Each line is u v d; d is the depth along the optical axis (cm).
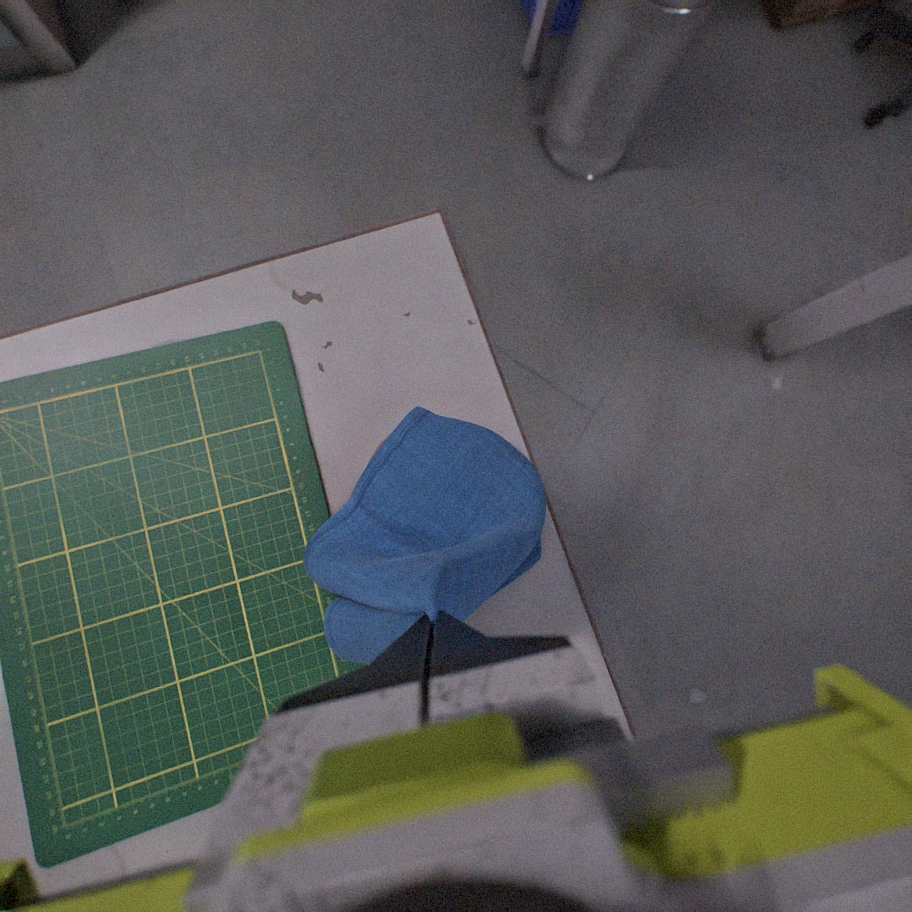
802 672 109.3
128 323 26.9
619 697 27.7
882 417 120.4
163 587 25.2
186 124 106.9
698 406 114.3
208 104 108.1
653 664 105.1
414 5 118.0
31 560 24.6
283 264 28.4
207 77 108.9
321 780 5.7
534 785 5.2
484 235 112.7
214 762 24.5
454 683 8.8
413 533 21.1
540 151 117.4
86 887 7.5
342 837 5.0
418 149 113.3
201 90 108.3
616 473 109.6
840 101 131.2
